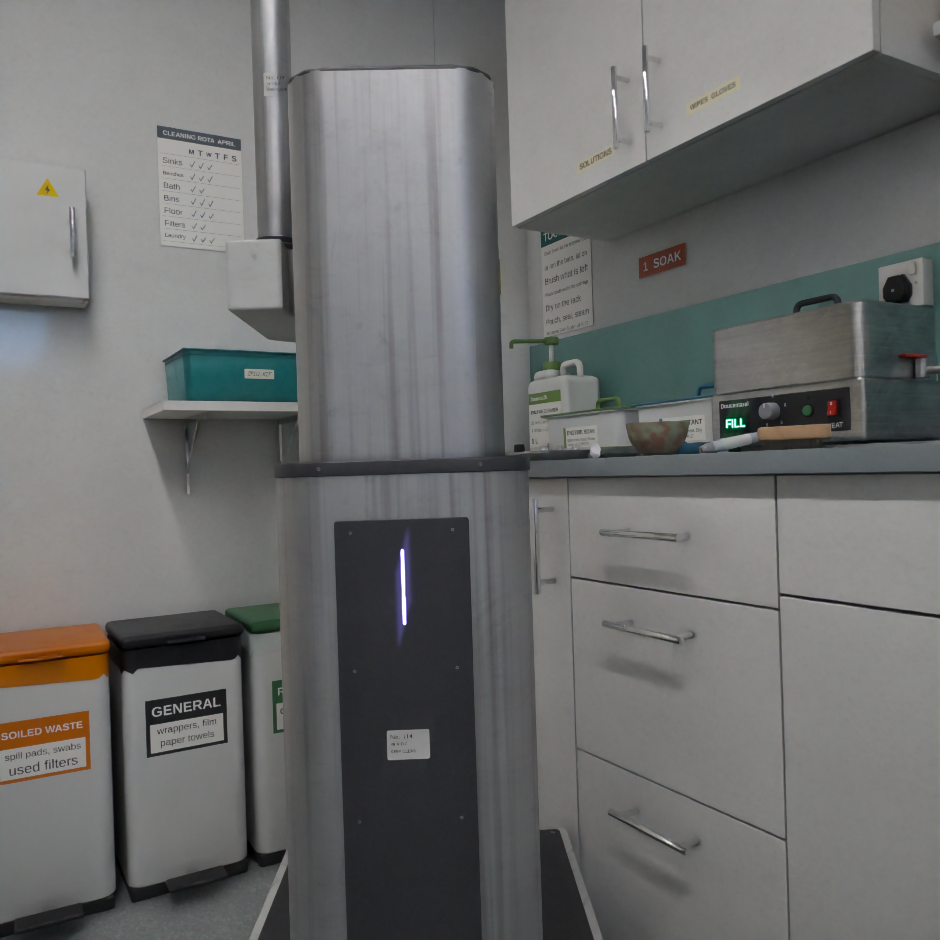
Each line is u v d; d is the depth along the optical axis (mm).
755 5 1441
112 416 2011
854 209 1643
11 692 1639
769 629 1082
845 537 983
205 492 2119
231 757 1851
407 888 901
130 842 1753
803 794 1044
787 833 1067
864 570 963
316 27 2286
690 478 1196
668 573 1240
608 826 1379
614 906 1371
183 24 2108
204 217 2125
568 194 1911
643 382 2175
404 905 901
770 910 1094
